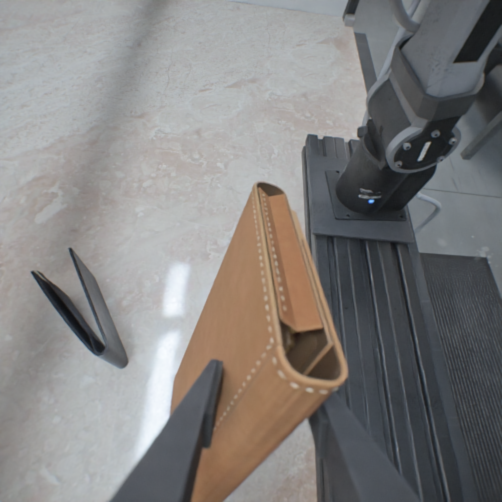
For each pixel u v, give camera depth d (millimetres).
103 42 595
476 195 1479
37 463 293
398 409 308
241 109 545
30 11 618
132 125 503
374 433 296
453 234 1358
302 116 553
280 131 529
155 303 374
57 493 285
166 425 76
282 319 84
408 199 389
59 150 465
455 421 349
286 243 117
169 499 56
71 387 324
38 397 317
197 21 660
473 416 1015
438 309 1180
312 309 92
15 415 309
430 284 1226
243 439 92
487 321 1178
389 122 298
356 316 349
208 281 393
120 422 315
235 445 95
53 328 349
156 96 540
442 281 1240
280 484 304
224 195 456
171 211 435
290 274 105
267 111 549
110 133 490
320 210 403
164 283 386
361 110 577
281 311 86
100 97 525
